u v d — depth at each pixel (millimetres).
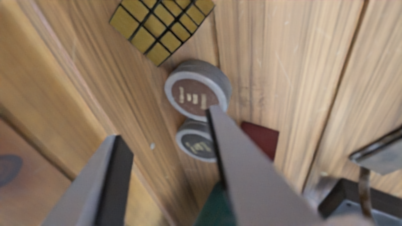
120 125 289
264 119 308
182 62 287
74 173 267
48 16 188
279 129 311
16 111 200
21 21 193
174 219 495
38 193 230
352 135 275
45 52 215
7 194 204
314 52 220
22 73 200
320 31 205
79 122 262
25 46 198
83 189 60
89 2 220
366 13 183
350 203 304
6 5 181
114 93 270
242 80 274
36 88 212
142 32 199
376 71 212
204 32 246
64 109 242
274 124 308
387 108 235
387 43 193
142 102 323
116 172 70
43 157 229
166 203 446
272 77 256
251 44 237
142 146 340
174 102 304
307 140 307
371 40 196
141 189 402
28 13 185
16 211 213
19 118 203
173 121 387
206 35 248
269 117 302
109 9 244
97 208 59
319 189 378
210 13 230
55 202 250
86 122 271
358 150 288
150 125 351
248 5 211
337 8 188
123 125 294
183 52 276
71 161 260
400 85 214
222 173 58
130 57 285
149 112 343
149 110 342
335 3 186
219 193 435
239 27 229
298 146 322
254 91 280
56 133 238
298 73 242
